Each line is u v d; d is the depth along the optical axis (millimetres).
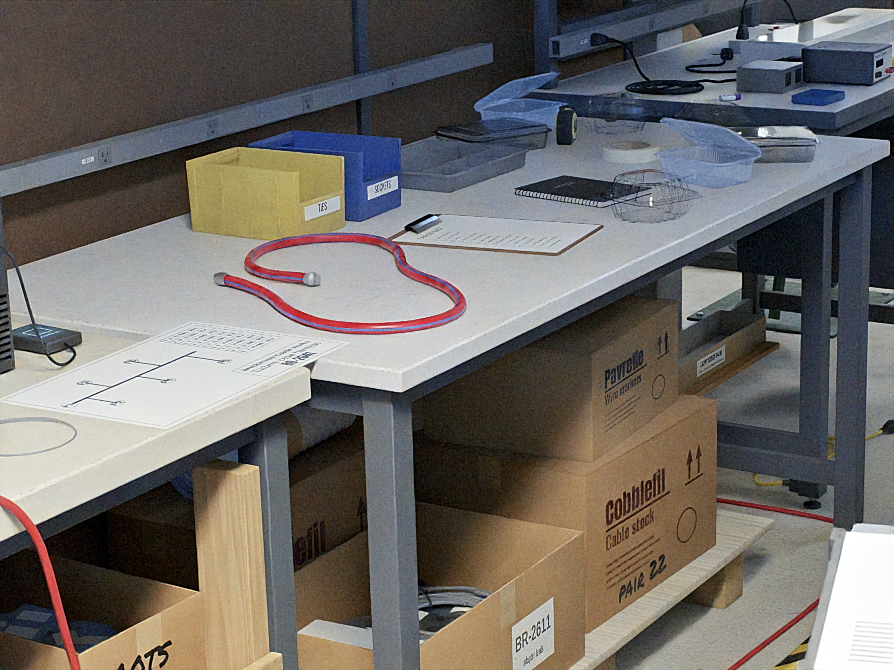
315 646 3238
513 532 3704
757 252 5446
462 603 3654
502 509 3819
